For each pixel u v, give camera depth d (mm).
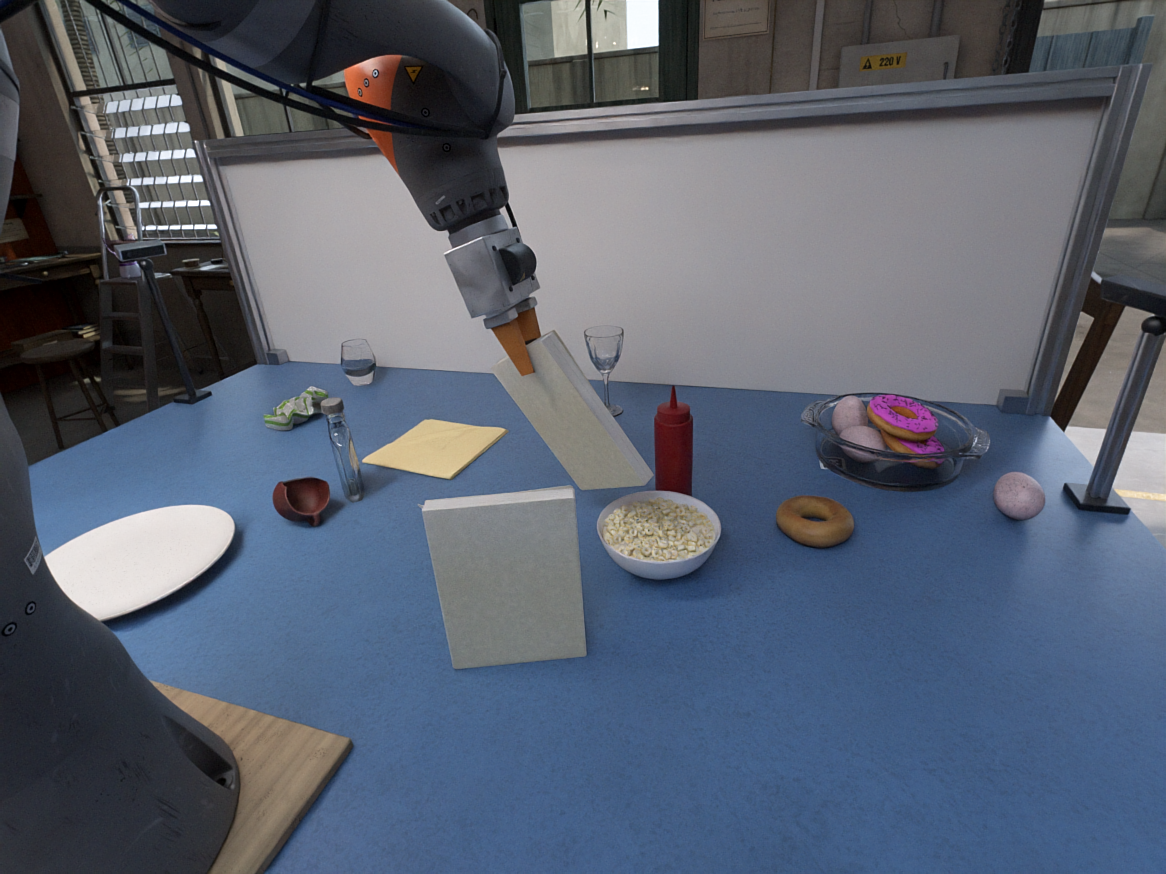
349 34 481
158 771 465
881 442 976
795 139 1109
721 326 1294
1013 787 516
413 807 531
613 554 753
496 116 595
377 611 760
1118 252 6186
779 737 571
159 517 961
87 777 416
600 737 582
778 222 1175
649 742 574
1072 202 1021
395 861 491
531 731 592
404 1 503
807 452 1063
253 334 1672
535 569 620
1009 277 1094
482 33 581
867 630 684
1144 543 791
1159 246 6326
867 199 1113
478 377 1506
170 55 3458
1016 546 800
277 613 768
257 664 692
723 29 2516
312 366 1662
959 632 673
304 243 1538
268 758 569
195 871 470
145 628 757
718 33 2528
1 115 341
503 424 1245
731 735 576
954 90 984
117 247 1300
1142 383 793
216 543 893
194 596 808
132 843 436
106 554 892
